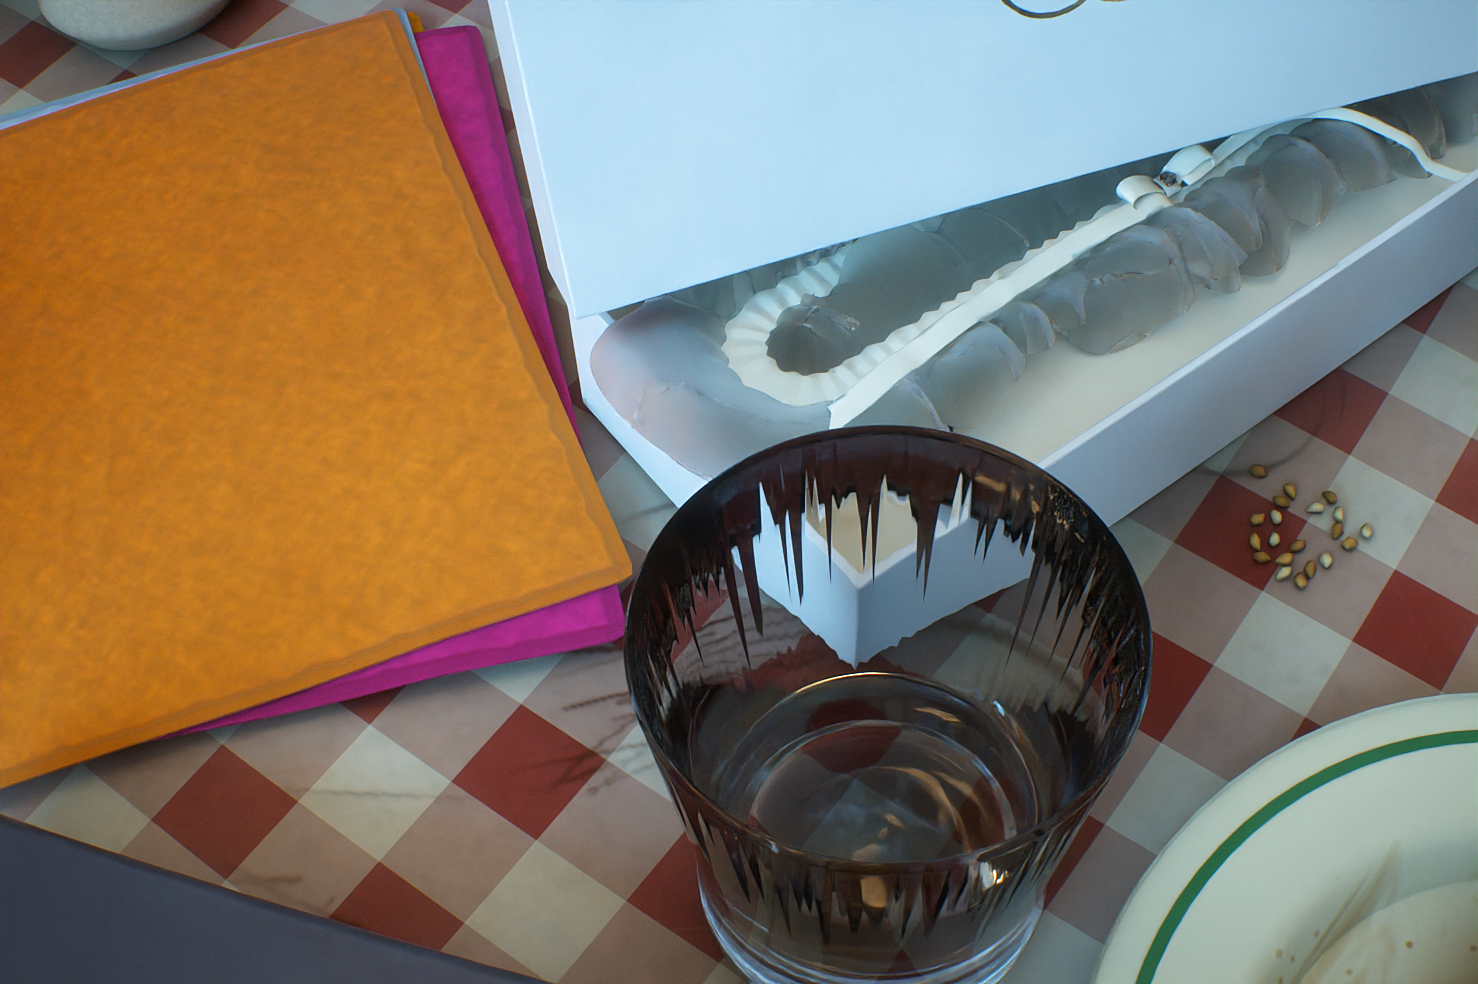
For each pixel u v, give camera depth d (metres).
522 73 0.380
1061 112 0.427
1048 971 0.395
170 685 0.434
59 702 0.432
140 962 0.356
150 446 0.474
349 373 0.485
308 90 0.548
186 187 0.527
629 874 0.412
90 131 0.543
